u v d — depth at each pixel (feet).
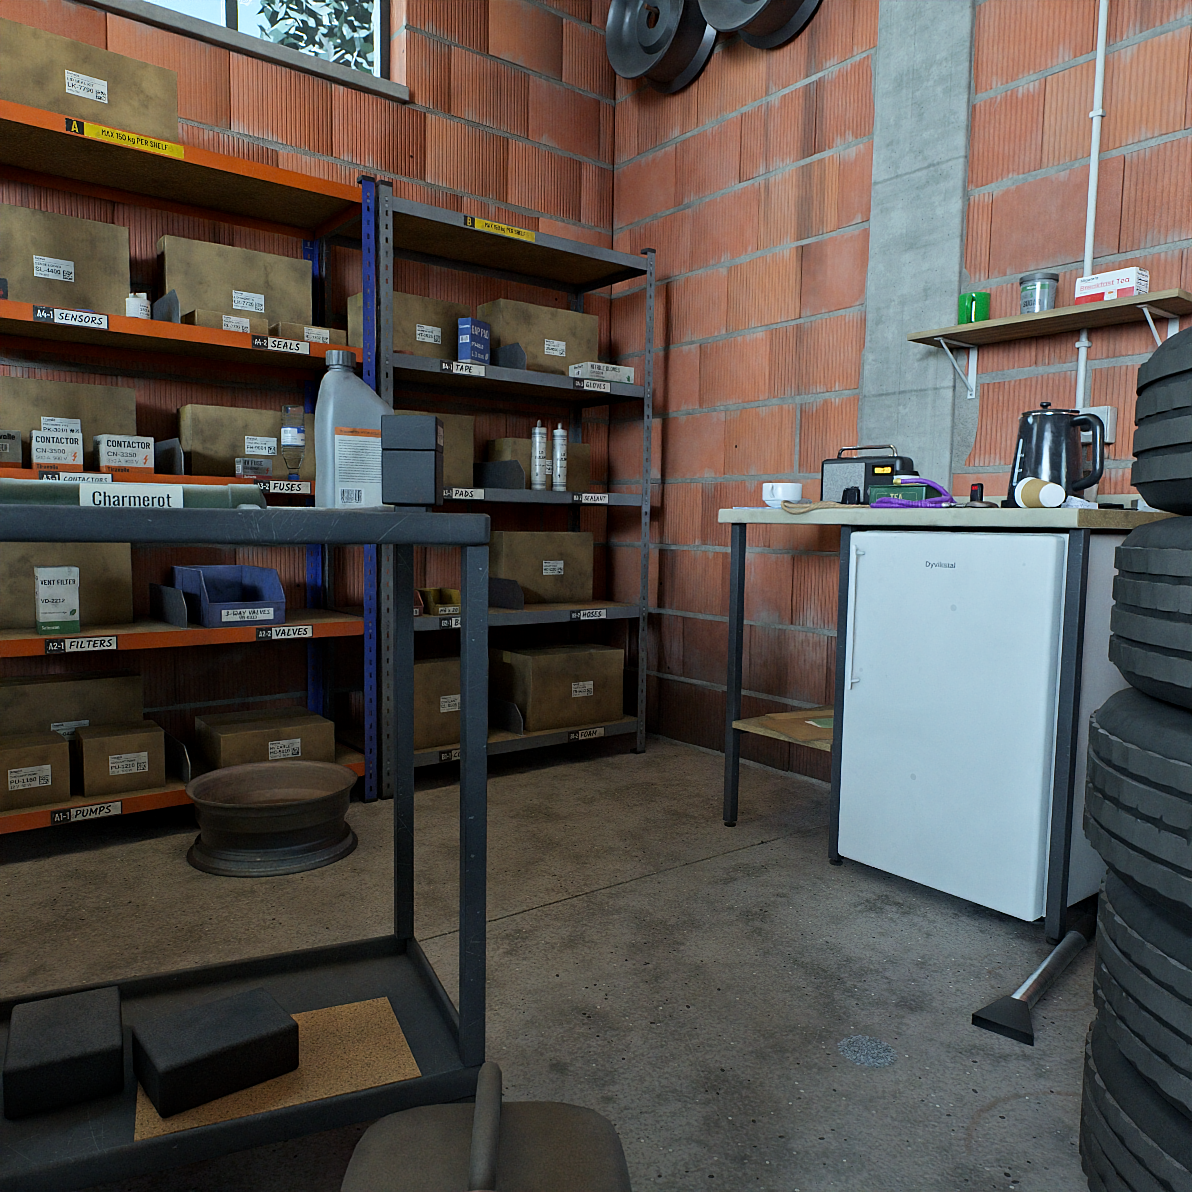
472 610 3.471
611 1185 2.457
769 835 8.398
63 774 7.672
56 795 7.651
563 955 6.005
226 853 7.326
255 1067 3.619
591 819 8.768
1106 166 7.518
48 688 8.157
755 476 10.602
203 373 9.413
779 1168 4.047
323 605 10.255
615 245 12.357
